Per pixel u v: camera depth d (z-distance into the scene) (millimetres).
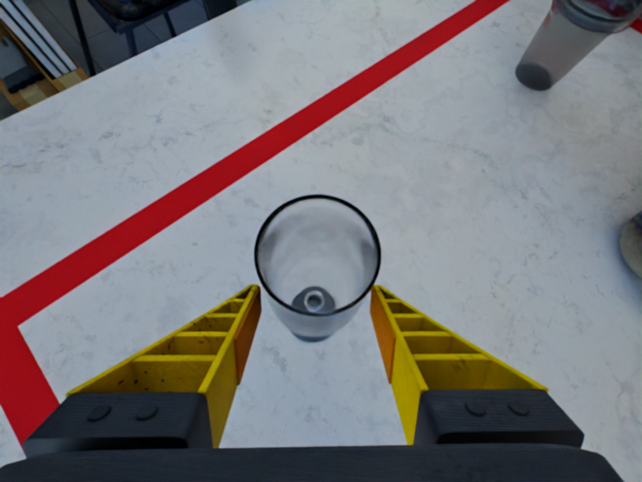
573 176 410
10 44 898
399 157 404
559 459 56
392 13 511
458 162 407
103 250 334
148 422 68
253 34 473
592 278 357
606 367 321
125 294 318
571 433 69
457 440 68
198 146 391
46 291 315
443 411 73
